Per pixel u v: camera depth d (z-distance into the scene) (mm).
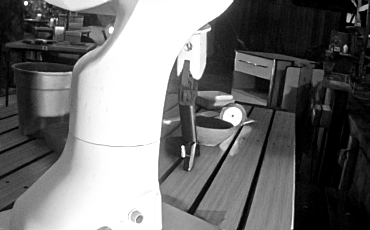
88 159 440
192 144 820
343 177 1904
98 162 437
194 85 911
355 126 1911
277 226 626
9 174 707
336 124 2218
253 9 10543
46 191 429
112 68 416
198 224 574
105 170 436
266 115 1441
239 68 2849
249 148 1028
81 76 432
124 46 407
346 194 1558
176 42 425
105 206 424
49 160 792
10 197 611
